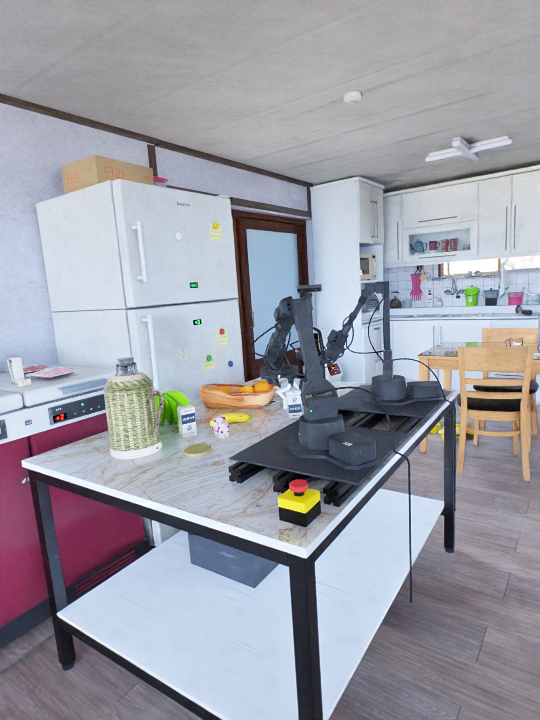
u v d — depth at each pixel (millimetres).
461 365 2783
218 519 997
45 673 1562
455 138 3301
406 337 4879
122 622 1458
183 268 2237
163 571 1712
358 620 1399
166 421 1790
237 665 1262
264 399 1880
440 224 4739
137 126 2674
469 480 2810
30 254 2341
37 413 1704
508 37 1936
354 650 1287
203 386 1993
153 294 2093
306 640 917
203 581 1637
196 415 1848
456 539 2193
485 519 2354
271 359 1596
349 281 4477
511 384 2694
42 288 2400
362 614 1423
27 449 1684
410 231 4924
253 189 3815
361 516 2017
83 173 2161
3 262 2237
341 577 1609
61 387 1776
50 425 1747
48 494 1480
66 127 2468
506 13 1755
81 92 2188
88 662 1597
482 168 4329
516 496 2572
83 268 2172
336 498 1016
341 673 1214
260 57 1967
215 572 1677
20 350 2322
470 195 4520
